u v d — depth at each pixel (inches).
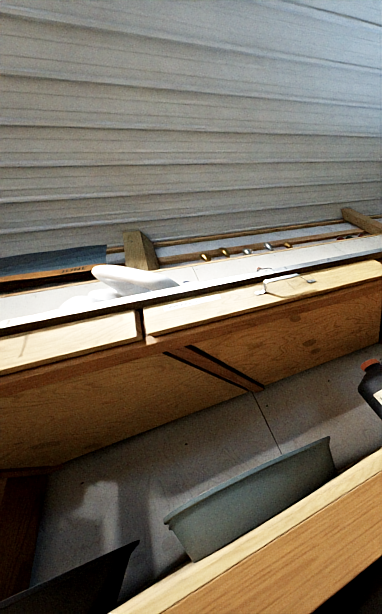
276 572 8.61
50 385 16.55
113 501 25.43
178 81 58.06
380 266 25.34
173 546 23.13
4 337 15.26
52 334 15.68
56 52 47.97
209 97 62.54
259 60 61.42
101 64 51.33
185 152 68.93
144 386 21.41
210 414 33.12
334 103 75.68
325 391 36.91
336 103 75.92
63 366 14.55
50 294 50.60
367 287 23.28
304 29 60.71
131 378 19.78
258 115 69.91
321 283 22.18
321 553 9.05
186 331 17.35
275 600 8.12
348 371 40.02
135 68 53.71
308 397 35.97
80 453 25.44
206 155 71.71
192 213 82.21
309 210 102.17
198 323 17.64
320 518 9.82
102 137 59.52
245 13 54.64
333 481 14.15
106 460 28.24
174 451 29.38
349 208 110.66
